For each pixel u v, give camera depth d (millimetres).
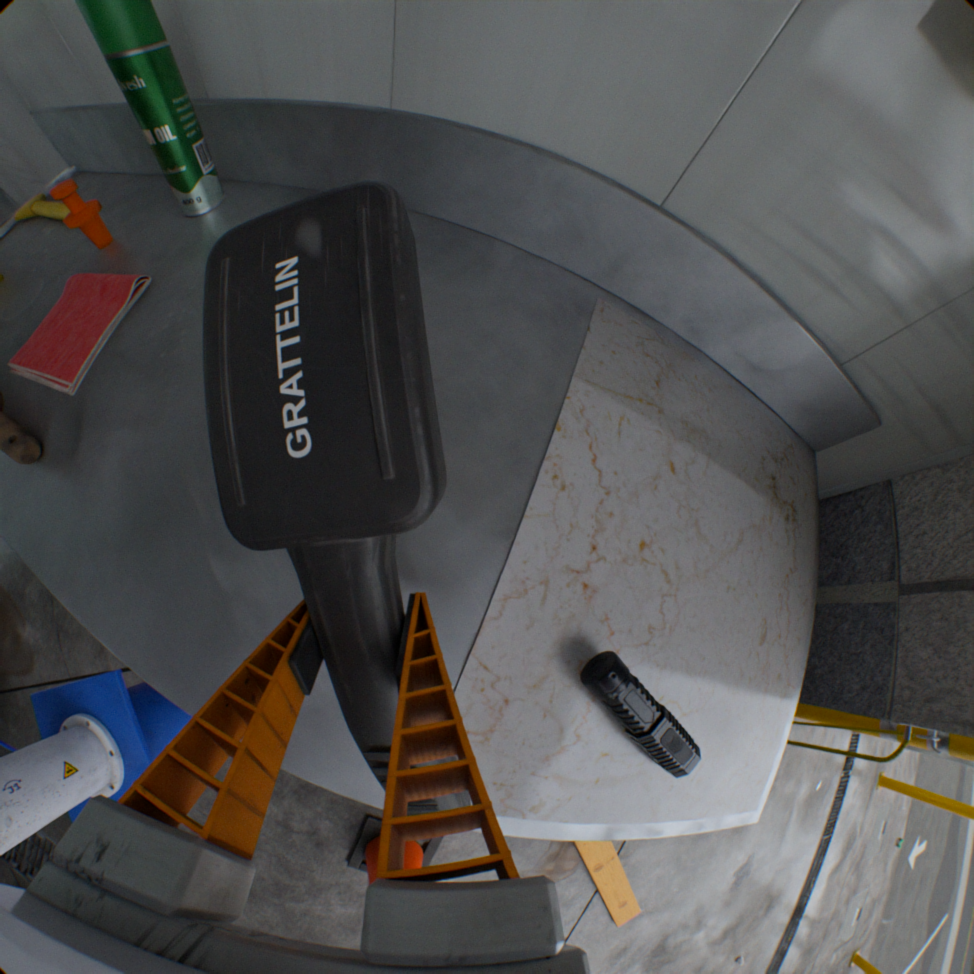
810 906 842
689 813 198
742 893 845
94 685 219
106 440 176
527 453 255
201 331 220
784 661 264
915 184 84
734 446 316
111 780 182
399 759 51
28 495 139
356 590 78
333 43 135
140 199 241
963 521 193
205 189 229
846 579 368
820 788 1134
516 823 177
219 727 51
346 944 543
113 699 225
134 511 173
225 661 168
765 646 262
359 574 79
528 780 189
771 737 236
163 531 177
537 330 292
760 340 287
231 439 70
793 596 288
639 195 223
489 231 313
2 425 118
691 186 198
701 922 766
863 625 305
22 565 607
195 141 174
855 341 224
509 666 210
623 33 102
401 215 66
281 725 59
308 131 215
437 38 132
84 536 153
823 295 211
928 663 186
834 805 1136
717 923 767
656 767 208
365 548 79
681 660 238
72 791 129
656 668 231
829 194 133
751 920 784
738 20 68
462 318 277
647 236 252
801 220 166
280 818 691
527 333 288
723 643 251
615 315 324
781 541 302
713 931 747
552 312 304
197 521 187
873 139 82
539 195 254
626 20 93
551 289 314
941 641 180
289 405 70
